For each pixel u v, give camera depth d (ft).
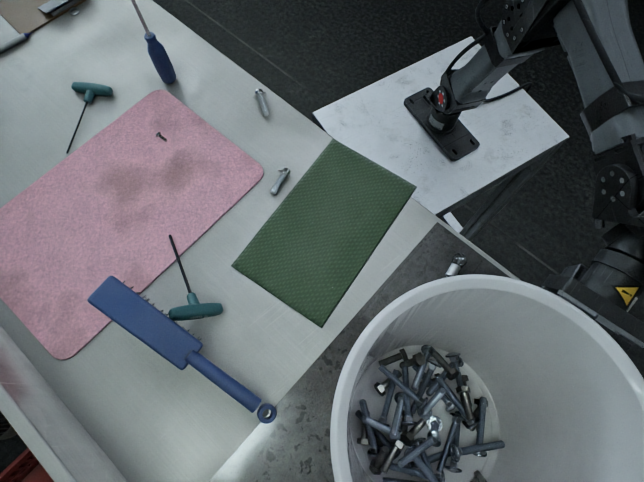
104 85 2.506
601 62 1.415
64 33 2.737
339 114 2.966
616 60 1.403
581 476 1.312
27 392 1.717
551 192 5.544
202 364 1.789
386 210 2.274
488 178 2.784
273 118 2.502
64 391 1.912
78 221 2.220
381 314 1.193
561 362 1.371
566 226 5.360
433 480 1.634
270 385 1.933
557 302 1.213
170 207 2.258
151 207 2.256
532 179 5.616
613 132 1.410
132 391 1.916
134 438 1.843
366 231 2.225
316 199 2.292
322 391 1.923
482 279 1.233
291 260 2.157
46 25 2.762
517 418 1.726
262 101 2.487
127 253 2.155
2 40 2.707
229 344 2.001
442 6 6.823
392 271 2.149
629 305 1.465
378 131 2.915
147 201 2.269
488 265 2.165
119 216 2.234
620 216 1.426
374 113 2.973
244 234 2.216
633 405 1.145
